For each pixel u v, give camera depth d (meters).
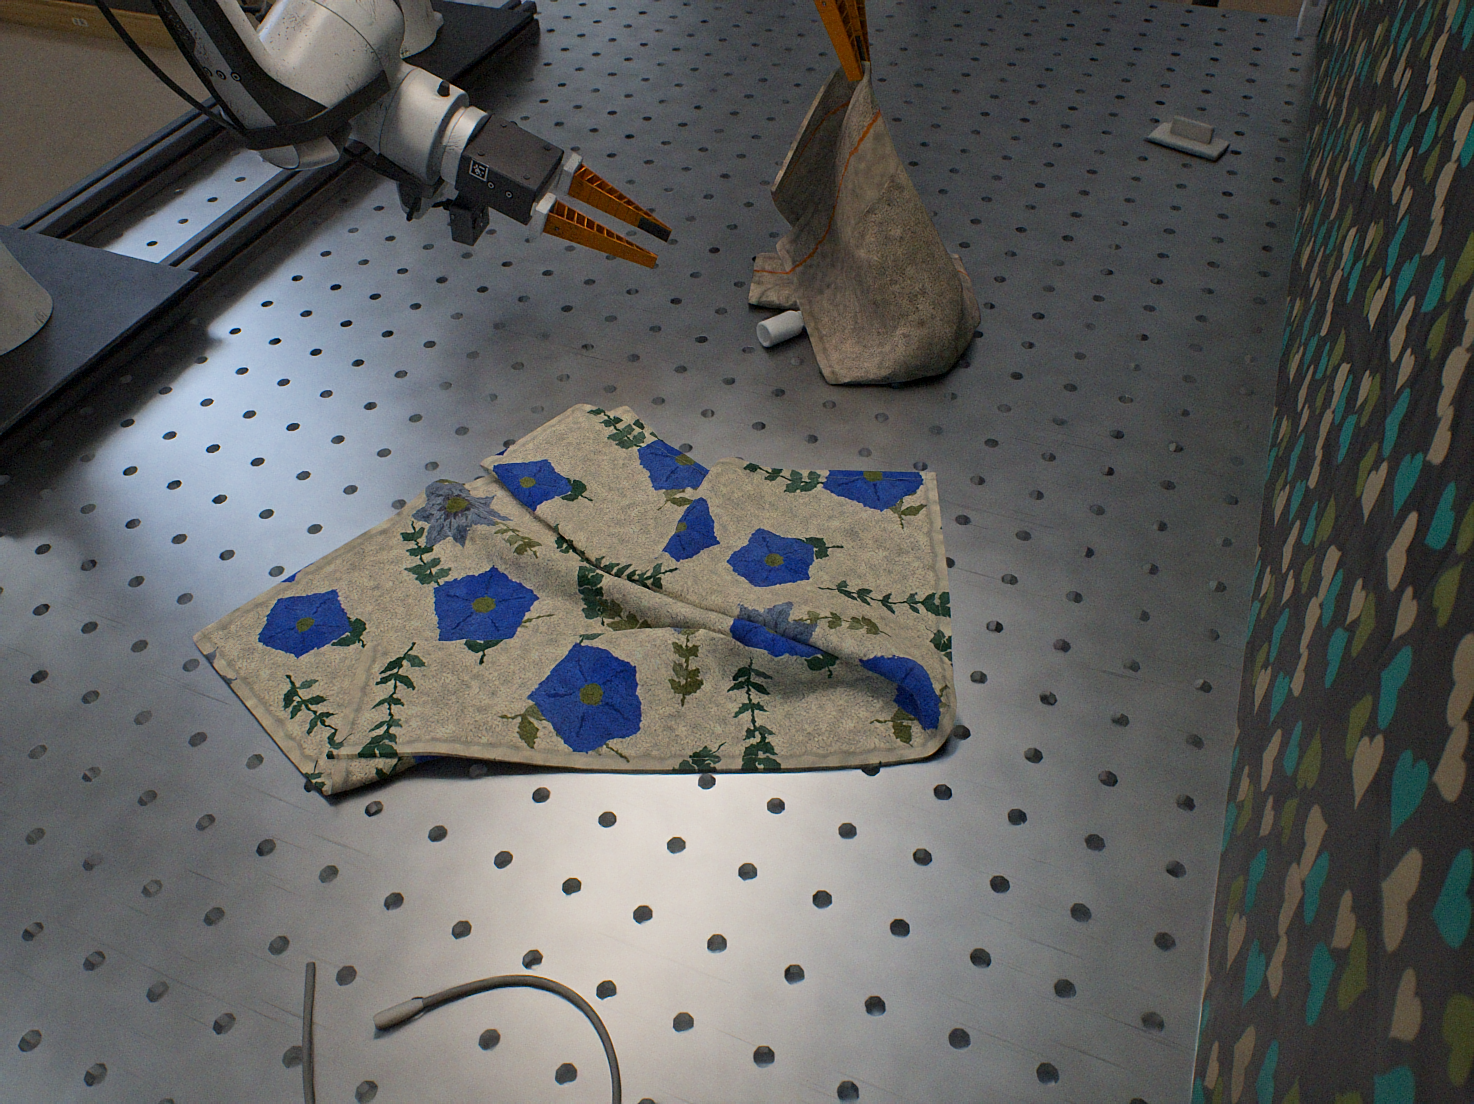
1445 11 0.731
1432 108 0.688
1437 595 0.437
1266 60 1.449
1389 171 0.765
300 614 0.841
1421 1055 0.338
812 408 0.995
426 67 1.401
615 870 0.695
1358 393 0.670
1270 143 1.299
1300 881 0.510
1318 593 0.629
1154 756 0.740
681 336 1.075
